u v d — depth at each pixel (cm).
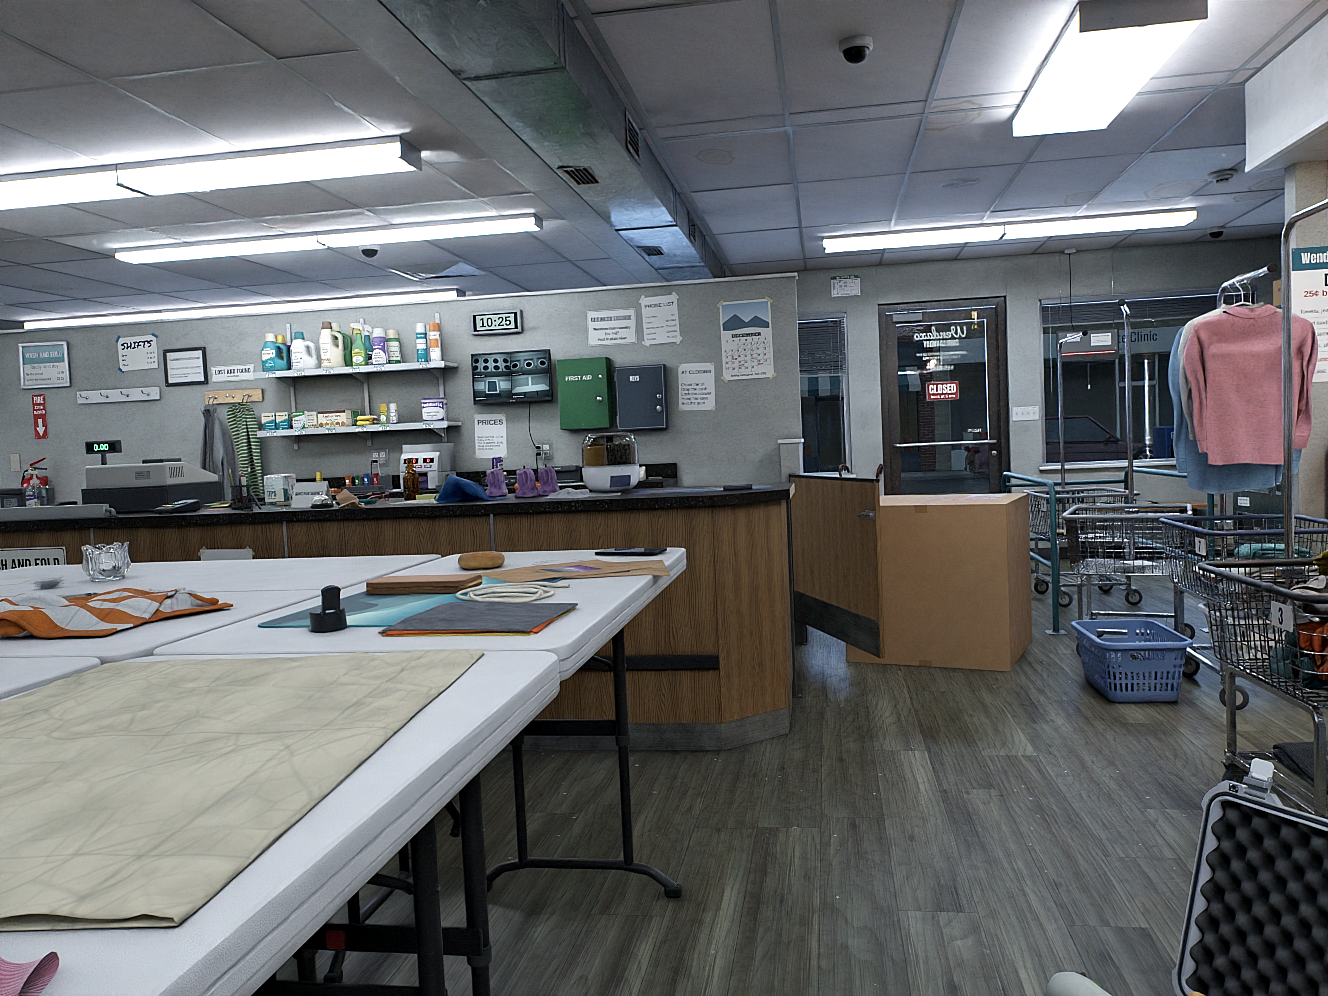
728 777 334.0
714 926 231.8
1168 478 823.9
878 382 856.7
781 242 732.5
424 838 123.6
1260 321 398.2
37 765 86.8
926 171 550.7
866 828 285.4
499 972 215.8
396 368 609.8
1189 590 419.6
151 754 88.6
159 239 555.1
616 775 341.3
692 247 628.9
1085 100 412.2
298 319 645.4
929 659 478.4
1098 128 452.1
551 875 263.6
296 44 303.9
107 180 414.9
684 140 474.7
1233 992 164.0
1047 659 482.1
